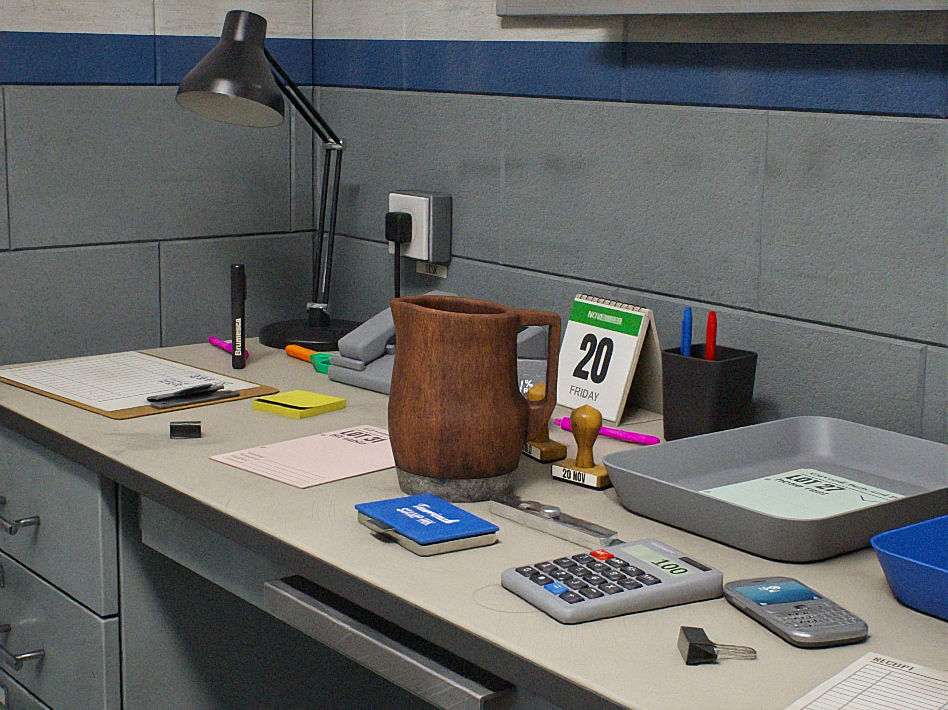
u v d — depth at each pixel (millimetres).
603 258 1886
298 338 2128
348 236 2324
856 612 1163
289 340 2128
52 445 1685
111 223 2179
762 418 1711
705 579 1177
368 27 2222
